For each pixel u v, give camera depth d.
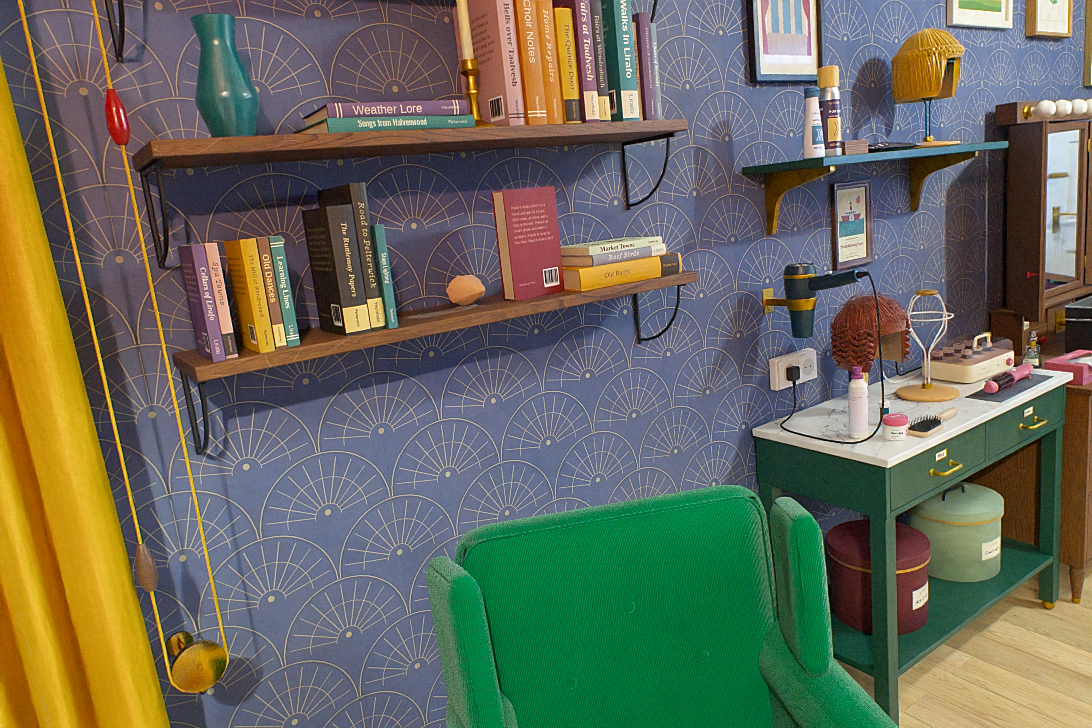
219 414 1.371
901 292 2.565
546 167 1.713
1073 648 2.322
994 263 2.902
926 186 2.586
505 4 1.404
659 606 1.463
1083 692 2.132
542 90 1.462
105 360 1.261
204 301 1.155
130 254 1.266
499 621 1.415
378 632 1.593
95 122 1.219
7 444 0.971
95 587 1.031
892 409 2.204
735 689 1.477
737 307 2.115
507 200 1.488
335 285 1.291
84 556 1.027
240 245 1.182
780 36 2.087
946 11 2.549
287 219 1.404
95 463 1.032
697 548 1.471
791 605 1.367
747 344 2.154
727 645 1.478
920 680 2.252
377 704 1.608
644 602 1.457
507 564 1.421
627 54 1.557
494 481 1.718
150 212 1.268
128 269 1.266
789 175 2.055
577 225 1.777
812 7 2.150
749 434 2.197
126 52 1.234
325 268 1.316
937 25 2.527
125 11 1.227
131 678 1.061
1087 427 2.397
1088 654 2.288
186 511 1.355
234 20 1.203
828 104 1.913
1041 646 2.348
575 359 1.813
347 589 1.544
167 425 1.324
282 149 1.186
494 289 1.668
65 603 1.098
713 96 1.982
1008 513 2.653
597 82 1.536
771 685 1.441
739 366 2.144
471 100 1.446
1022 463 2.581
